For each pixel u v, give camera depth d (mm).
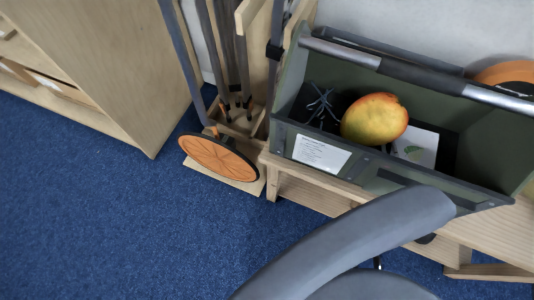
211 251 995
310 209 1059
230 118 1168
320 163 595
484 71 641
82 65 672
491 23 601
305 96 719
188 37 1047
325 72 674
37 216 1046
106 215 1048
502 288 946
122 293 937
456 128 662
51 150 1162
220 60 1079
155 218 1044
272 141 597
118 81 800
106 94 777
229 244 1005
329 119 690
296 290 282
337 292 536
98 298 931
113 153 1157
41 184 1099
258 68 1024
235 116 1222
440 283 951
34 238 1013
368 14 699
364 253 359
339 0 698
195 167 1120
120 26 734
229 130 1125
